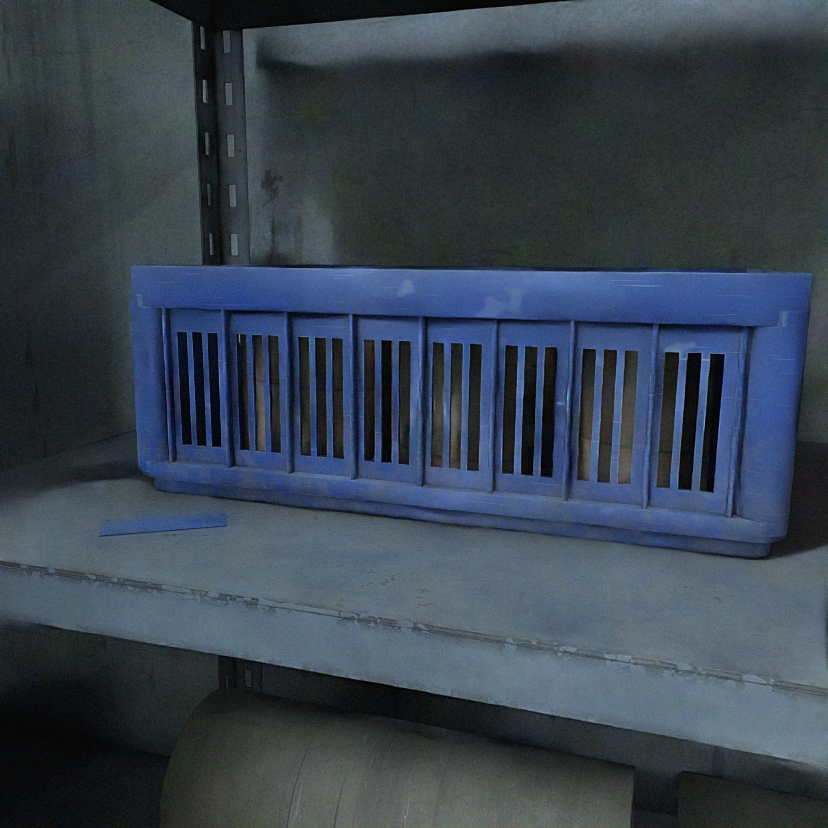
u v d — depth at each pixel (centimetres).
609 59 77.5
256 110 89.6
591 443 44.1
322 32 85.7
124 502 51.6
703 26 74.6
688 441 47.8
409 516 48.4
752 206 75.9
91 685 112.1
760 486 41.2
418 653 35.1
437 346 50.1
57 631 112.3
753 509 41.5
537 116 80.4
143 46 92.4
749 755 85.2
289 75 87.7
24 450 108.4
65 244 100.6
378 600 37.1
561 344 43.7
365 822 62.8
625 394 47.0
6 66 98.6
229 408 50.4
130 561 41.7
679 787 78.5
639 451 43.4
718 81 74.9
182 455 52.6
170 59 91.7
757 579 40.1
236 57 81.0
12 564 41.5
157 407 51.9
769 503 41.2
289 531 46.4
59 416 105.6
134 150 95.2
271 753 67.3
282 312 48.5
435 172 84.6
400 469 47.9
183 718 108.1
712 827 73.1
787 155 74.3
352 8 76.3
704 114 75.8
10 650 115.7
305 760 66.4
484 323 44.8
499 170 82.5
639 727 32.6
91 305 101.0
